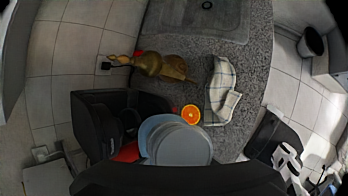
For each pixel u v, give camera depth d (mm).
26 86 210
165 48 481
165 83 504
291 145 673
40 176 229
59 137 382
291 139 676
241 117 355
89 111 237
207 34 373
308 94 615
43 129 307
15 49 74
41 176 233
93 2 297
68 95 383
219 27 486
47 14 172
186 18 571
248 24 282
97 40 403
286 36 662
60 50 290
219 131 404
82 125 282
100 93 384
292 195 242
